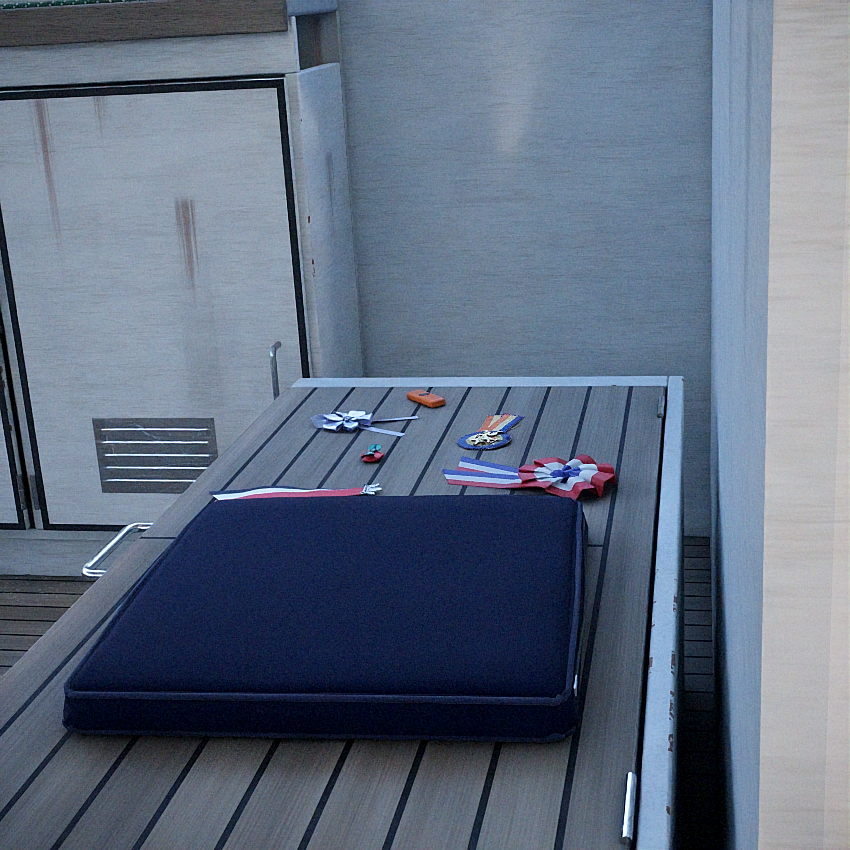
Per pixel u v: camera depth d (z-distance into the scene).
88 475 2.264
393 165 2.313
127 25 2.002
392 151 2.306
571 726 0.941
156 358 2.176
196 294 2.130
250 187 2.061
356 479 1.475
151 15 1.991
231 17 1.971
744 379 0.715
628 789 0.873
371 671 0.964
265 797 0.899
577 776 0.901
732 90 0.961
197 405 2.189
